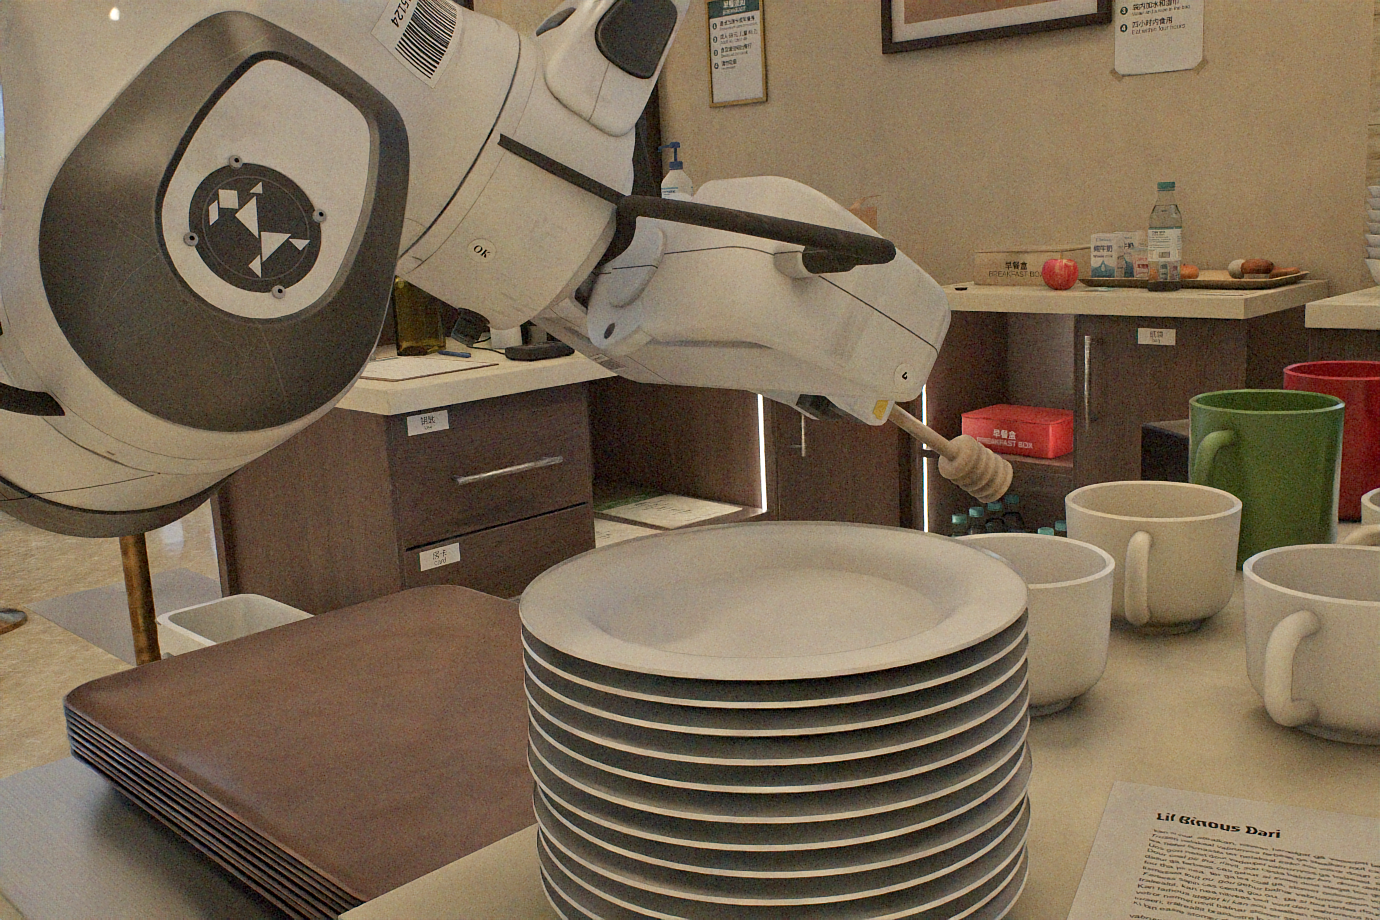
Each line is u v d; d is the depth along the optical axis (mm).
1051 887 416
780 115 3789
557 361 2364
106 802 740
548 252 402
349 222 332
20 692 3204
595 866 360
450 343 2774
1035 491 3366
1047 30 3126
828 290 386
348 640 886
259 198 320
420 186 381
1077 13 3078
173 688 806
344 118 339
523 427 2314
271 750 715
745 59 3845
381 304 350
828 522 474
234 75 321
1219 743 514
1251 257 2899
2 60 339
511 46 395
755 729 333
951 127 3389
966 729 346
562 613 387
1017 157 3268
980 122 3326
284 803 649
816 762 330
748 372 460
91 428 333
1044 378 3291
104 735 709
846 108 3617
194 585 4044
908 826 344
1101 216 3136
